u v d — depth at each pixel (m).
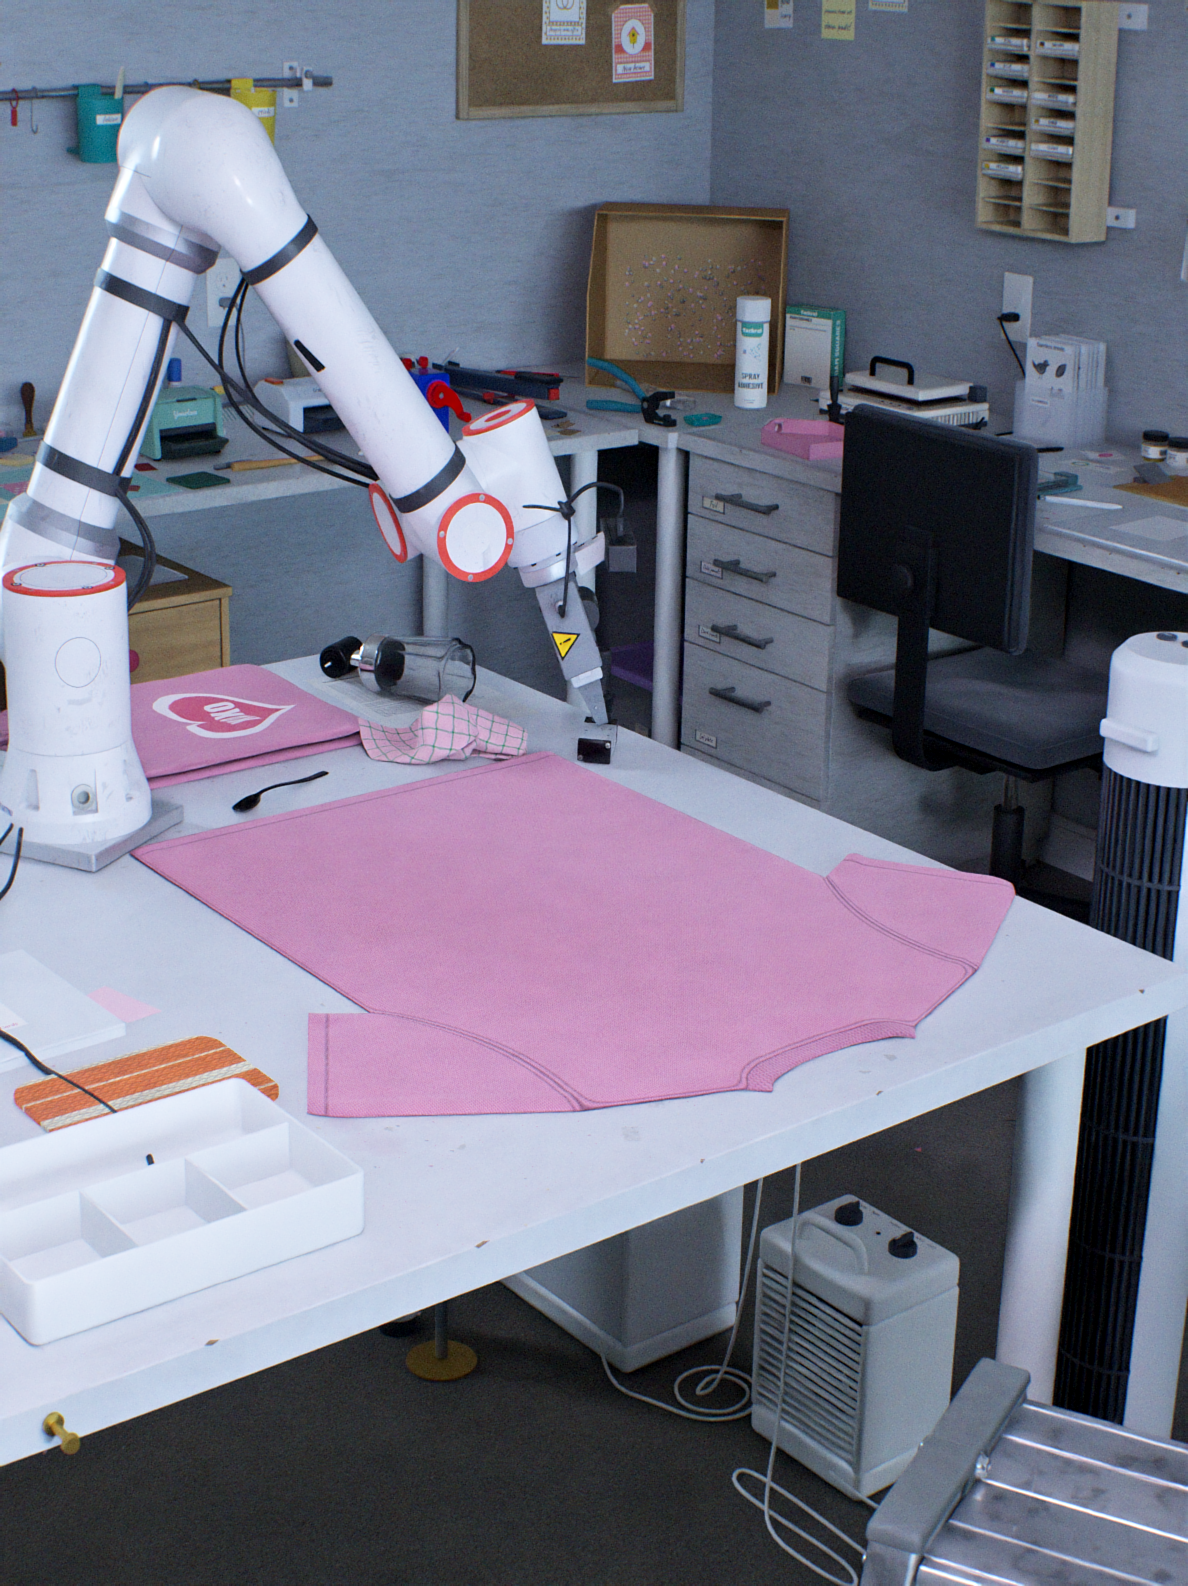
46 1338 1.461
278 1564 2.612
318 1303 1.521
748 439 4.292
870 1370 2.679
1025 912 2.152
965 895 2.174
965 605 3.736
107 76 4.205
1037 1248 2.098
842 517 3.924
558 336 4.970
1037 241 4.427
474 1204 1.645
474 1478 2.774
